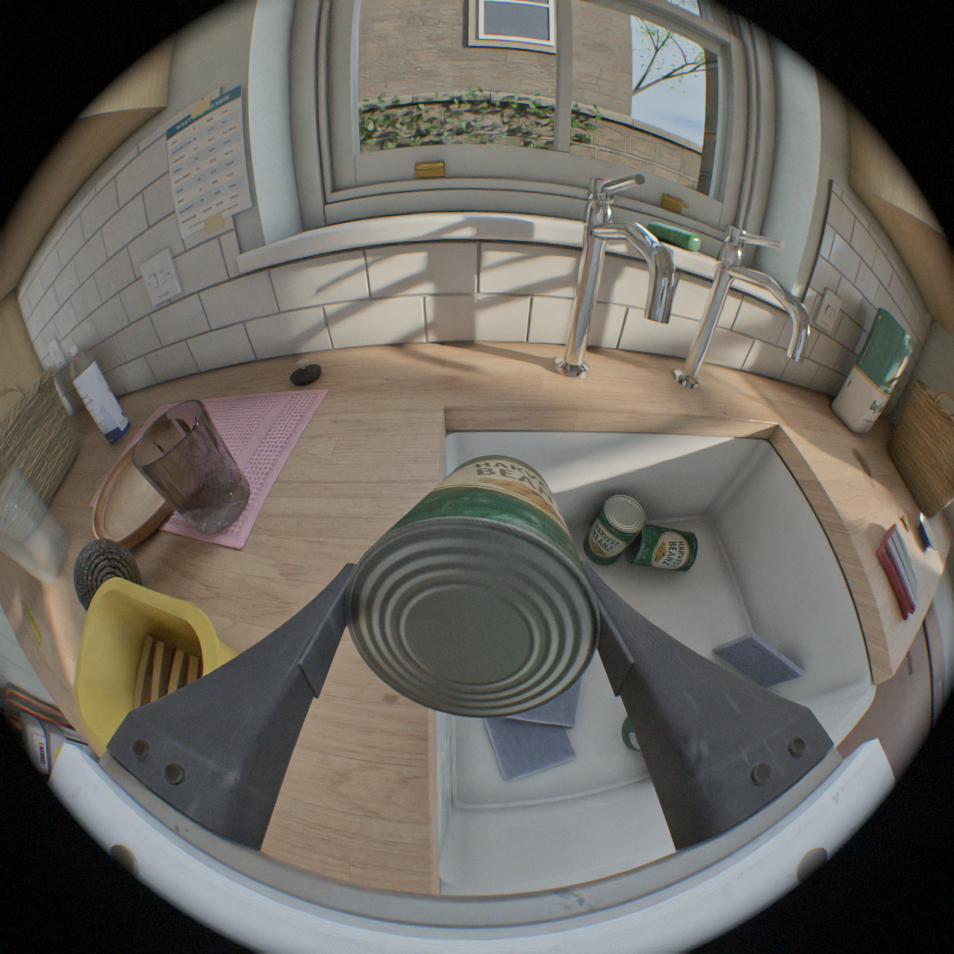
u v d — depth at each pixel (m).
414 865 0.078
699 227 0.381
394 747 0.135
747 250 0.380
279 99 0.178
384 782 0.119
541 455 0.409
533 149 0.334
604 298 0.393
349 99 0.238
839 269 0.234
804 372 0.437
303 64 0.144
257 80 0.114
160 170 0.149
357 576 0.077
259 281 0.345
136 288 0.281
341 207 0.378
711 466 0.434
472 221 0.300
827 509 0.254
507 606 0.072
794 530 0.319
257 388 0.387
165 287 0.297
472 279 0.379
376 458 0.291
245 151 0.195
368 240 0.309
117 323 0.311
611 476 0.445
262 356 0.440
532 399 0.356
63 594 0.135
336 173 0.347
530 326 0.433
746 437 0.387
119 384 0.412
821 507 0.266
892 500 0.232
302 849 0.073
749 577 0.411
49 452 0.209
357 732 0.140
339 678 0.162
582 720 0.329
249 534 0.230
